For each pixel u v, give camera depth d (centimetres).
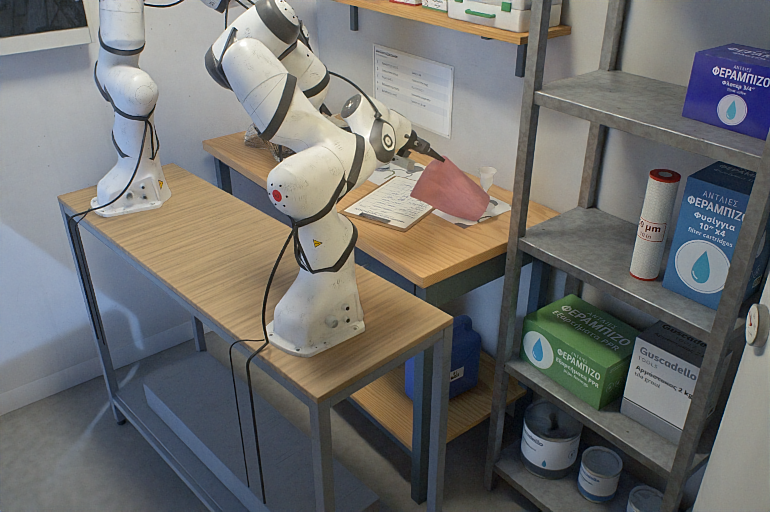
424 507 216.3
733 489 123.1
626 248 171.3
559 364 185.2
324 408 129.7
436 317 149.5
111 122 236.3
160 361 279.9
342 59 265.5
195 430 210.5
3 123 215.5
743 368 122.4
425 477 212.8
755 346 114.9
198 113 254.9
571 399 182.5
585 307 195.1
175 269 167.4
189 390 226.5
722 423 132.3
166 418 224.5
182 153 257.2
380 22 240.7
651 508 192.2
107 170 242.0
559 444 202.8
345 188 132.2
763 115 127.7
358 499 187.6
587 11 175.1
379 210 202.9
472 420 218.8
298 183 122.9
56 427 247.4
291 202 124.2
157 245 177.9
